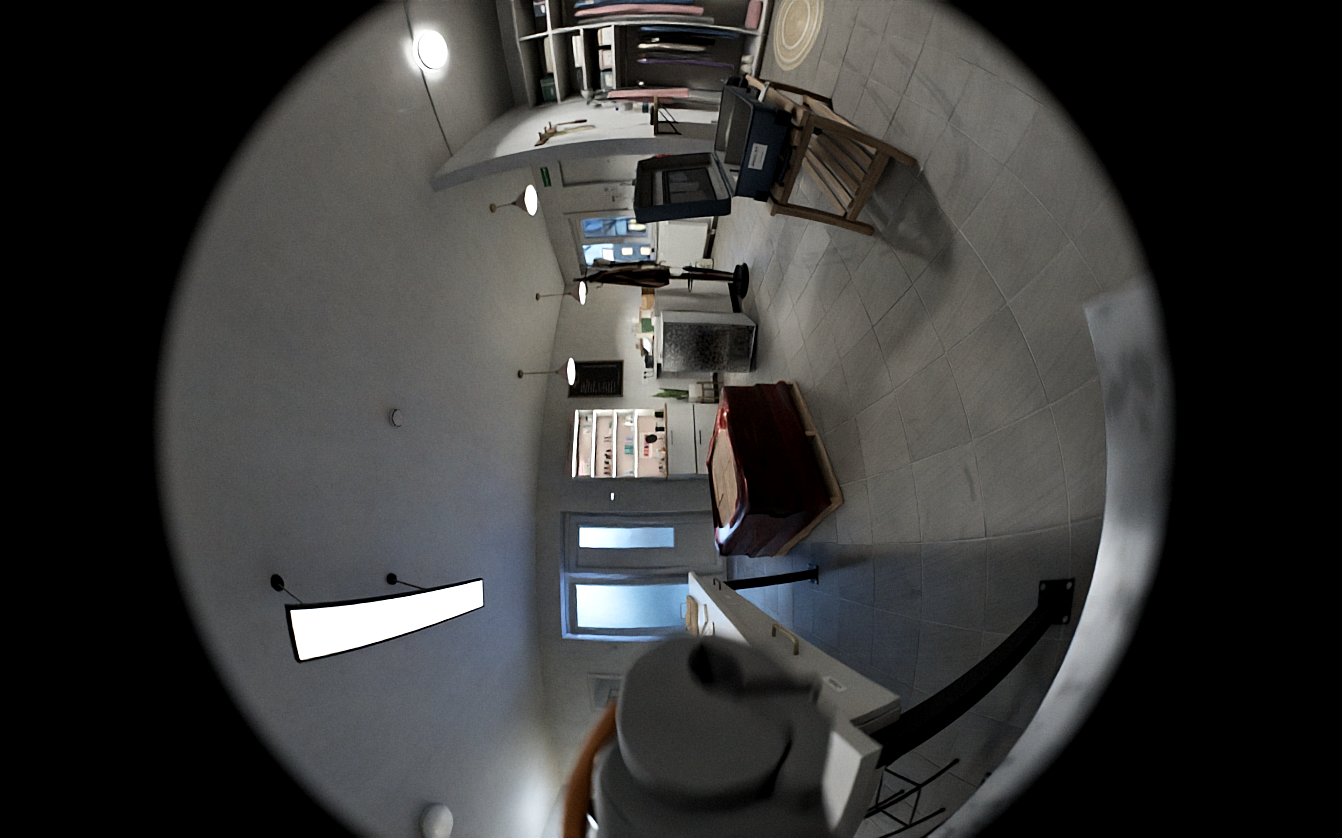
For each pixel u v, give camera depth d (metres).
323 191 0.473
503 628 2.376
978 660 0.398
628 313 4.741
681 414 3.775
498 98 1.507
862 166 0.866
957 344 0.656
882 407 1.078
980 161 0.313
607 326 4.645
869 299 1.087
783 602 1.962
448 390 1.930
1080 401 0.231
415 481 1.531
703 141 1.296
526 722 2.197
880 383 1.083
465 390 2.171
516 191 2.535
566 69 1.488
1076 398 0.244
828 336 1.472
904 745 0.165
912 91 0.374
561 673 3.025
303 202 0.388
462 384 2.122
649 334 3.585
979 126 0.230
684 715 0.065
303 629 0.283
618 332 4.613
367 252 0.932
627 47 1.374
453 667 1.462
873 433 1.142
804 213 0.938
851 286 1.202
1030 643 0.181
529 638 2.908
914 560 0.825
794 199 1.576
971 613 0.502
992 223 0.386
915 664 0.658
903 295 0.875
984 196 0.370
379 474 1.209
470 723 1.348
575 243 4.204
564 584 3.612
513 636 2.537
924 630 0.679
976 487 0.592
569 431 3.806
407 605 0.778
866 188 0.768
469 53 0.776
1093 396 0.188
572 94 1.784
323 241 0.610
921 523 0.822
